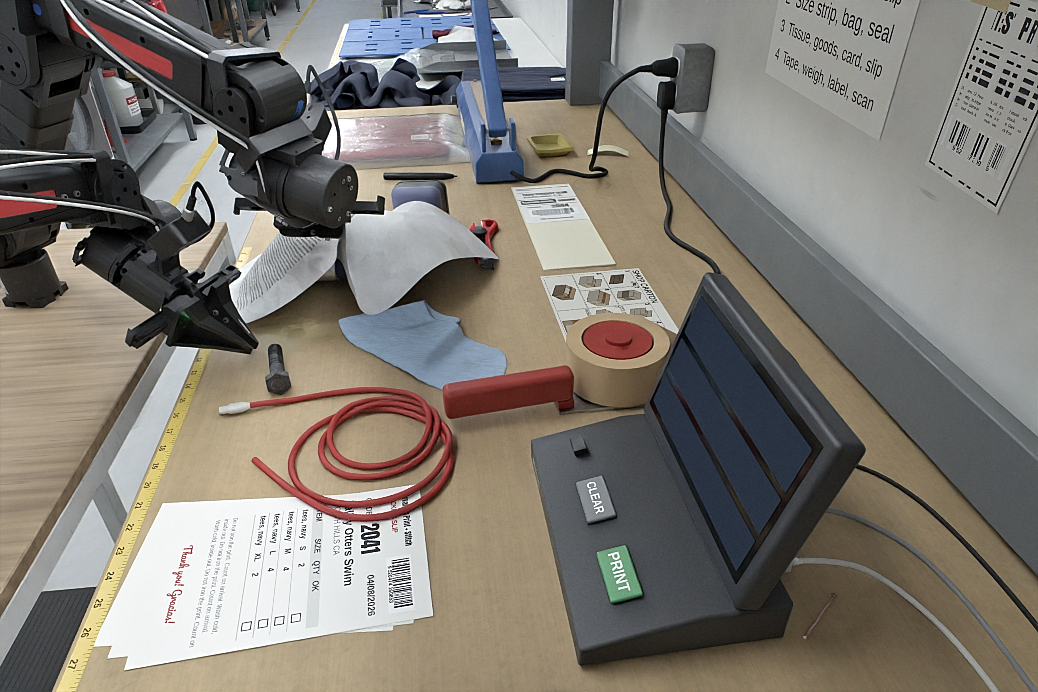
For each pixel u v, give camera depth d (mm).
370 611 530
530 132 1518
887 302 744
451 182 1275
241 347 778
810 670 488
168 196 3648
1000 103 575
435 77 2156
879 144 734
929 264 676
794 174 909
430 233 908
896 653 498
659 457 610
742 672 487
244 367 799
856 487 632
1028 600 533
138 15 596
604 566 522
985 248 606
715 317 552
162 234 706
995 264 596
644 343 733
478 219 1136
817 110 843
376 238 881
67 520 639
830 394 745
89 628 521
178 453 680
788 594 492
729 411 515
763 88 970
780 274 876
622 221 1123
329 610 531
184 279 759
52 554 614
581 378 724
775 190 962
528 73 1962
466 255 924
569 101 1687
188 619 526
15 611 560
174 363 2386
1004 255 586
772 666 491
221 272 830
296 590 546
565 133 1509
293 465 657
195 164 4054
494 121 1222
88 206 629
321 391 760
